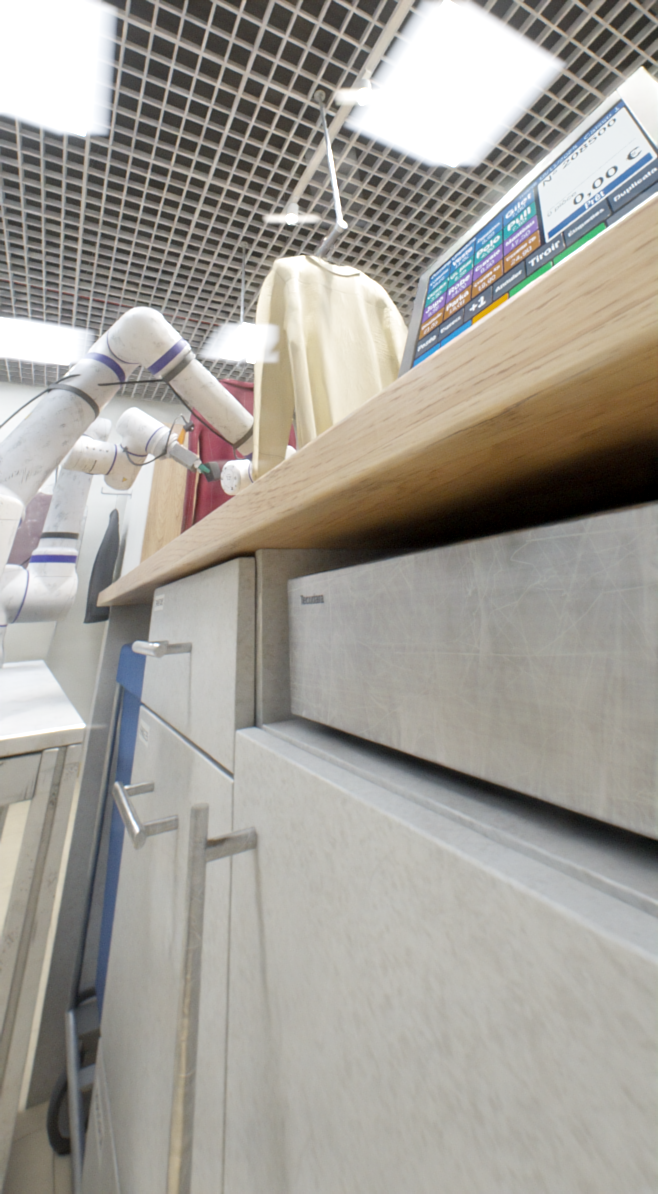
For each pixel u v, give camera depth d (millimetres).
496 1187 120
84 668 3115
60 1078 846
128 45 1705
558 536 171
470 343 164
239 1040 242
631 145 374
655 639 137
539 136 2168
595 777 143
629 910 118
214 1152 241
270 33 2305
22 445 909
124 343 1106
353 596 281
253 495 337
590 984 111
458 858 150
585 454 195
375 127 2051
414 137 2106
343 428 236
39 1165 790
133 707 1061
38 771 458
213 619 431
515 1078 122
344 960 187
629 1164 99
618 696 142
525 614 176
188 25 2253
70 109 1900
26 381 3972
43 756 464
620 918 115
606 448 189
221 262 2772
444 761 195
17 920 402
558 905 122
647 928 111
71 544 1603
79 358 3712
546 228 424
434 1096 141
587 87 1944
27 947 400
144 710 610
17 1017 376
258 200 2381
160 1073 322
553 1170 110
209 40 2317
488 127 2082
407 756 243
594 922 114
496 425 156
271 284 1227
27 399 3932
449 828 167
